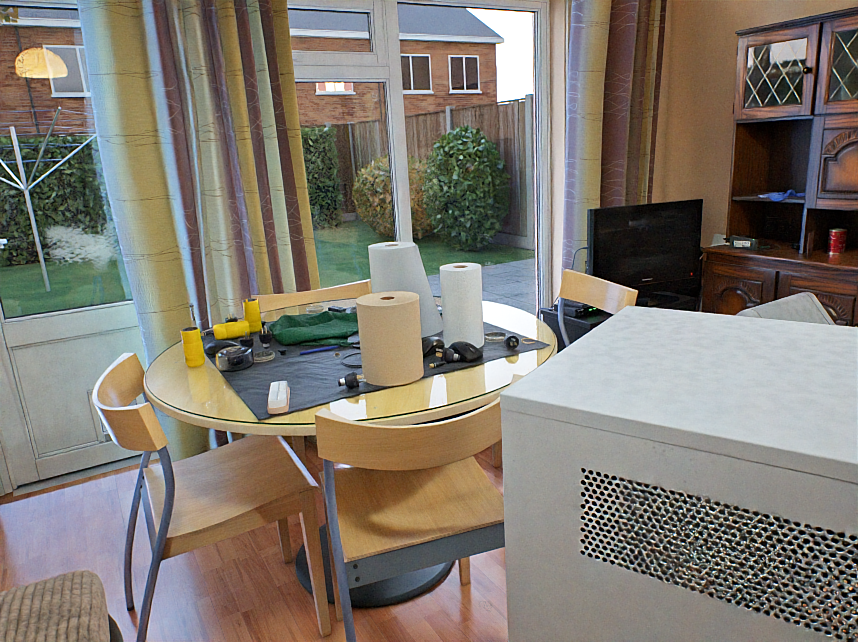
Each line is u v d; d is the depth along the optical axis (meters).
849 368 1.044
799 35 2.911
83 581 1.045
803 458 0.786
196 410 1.498
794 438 0.820
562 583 1.049
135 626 1.880
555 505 1.017
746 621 0.883
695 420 0.887
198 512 1.625
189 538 1.548
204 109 2.494
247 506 1.622
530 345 1.813
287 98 2.654
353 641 1.382
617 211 3.182
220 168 2.560
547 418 0.985
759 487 0.826
